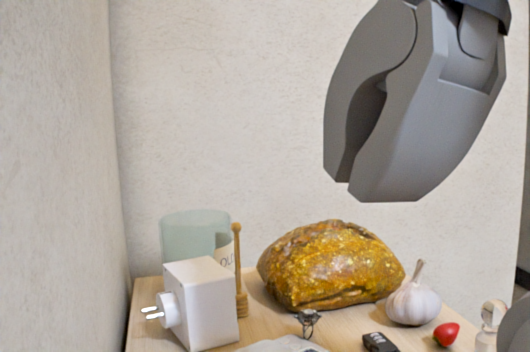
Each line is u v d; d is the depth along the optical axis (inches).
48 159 11.76
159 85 28.40
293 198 32.08
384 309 23.75
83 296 14.91
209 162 30.25
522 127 34.78
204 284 19.60
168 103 28.79
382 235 34.22
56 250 11.97
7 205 8.40
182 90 28.79
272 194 31.69
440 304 21.76
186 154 29.80
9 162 8.64
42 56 11.33
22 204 9.35
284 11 28.96
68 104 14.58
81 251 15.32
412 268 35.44
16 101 9.17
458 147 12.64
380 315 23.14
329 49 30.18
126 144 28.80
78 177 15.75
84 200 16.60
